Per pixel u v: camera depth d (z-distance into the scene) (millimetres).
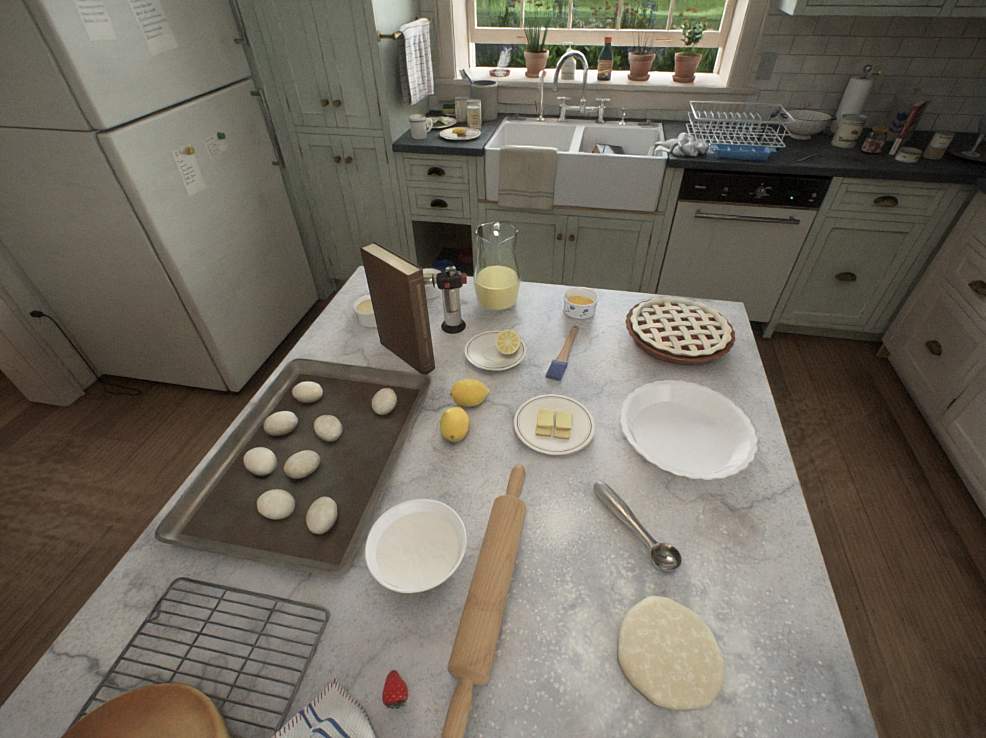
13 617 1600
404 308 1003
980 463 1799
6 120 1597
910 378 2228
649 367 1111
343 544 792
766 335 2652
